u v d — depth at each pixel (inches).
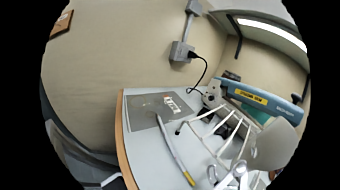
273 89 7.49
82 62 5.19
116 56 8.30
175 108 9.86
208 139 6.46
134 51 9.39
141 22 7.53
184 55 11.87
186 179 2.70
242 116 6.89
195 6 7.84
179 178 2.76
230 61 17.62
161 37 10.19
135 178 2.03
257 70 11.17
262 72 10.01
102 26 4.83
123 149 3.70
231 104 9.18
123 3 4.41
